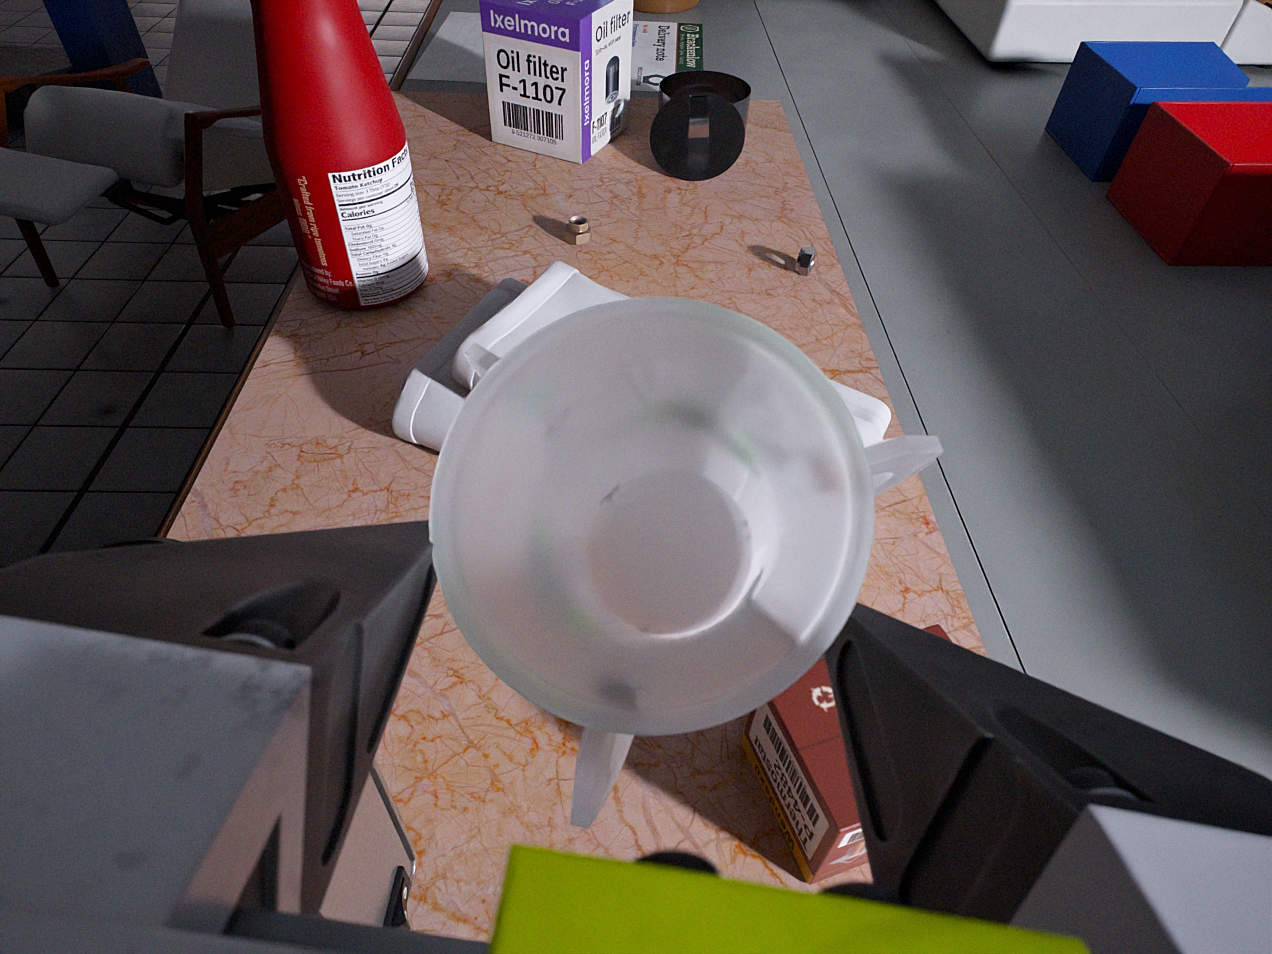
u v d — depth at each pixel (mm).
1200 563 387
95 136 1894
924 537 392
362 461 420
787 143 708
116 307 2134
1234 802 74
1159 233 587
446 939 59
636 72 824
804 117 753
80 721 52
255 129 2103
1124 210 627
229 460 418
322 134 434
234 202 2074
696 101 618
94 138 1896
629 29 663
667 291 539
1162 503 414
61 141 1923
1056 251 590
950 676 96
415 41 871
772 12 971
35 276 2226
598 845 287
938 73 839
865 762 105
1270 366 497
